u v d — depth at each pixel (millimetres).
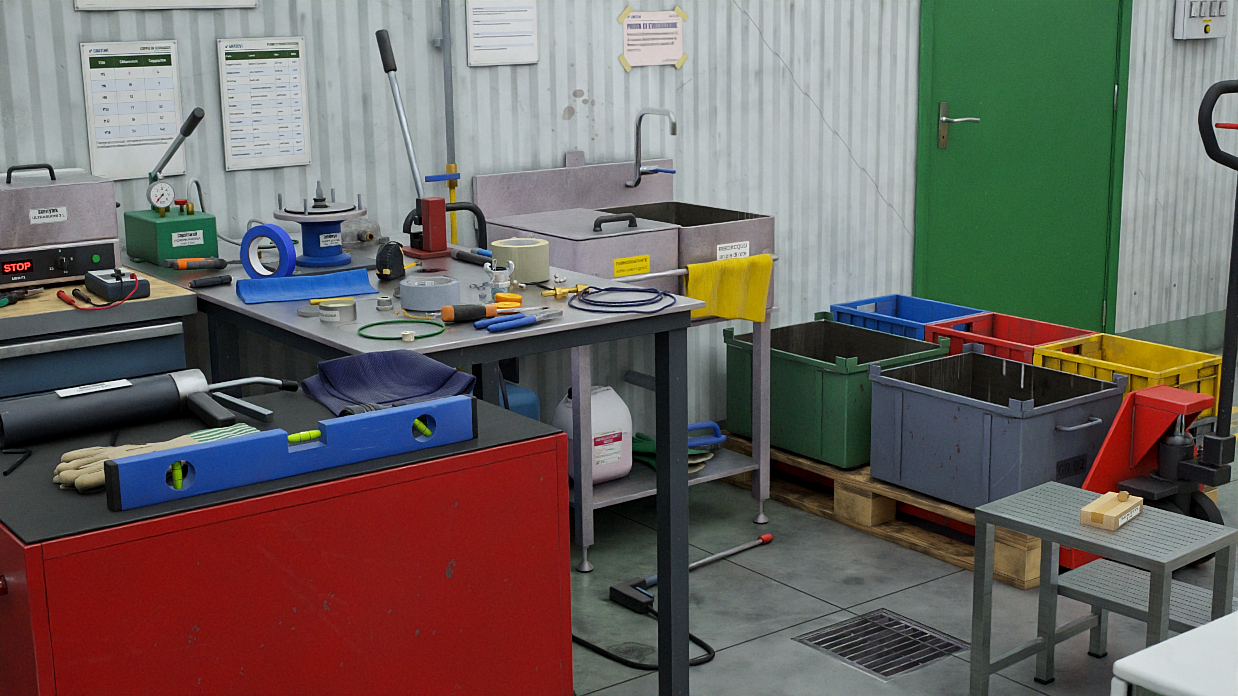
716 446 4499
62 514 1669
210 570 1708
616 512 4520
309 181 3923
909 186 5207
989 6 5286
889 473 4240
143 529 1655
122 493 1675
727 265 4053
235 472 1749
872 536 4293
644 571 4057
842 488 4370
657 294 3048
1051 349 4406
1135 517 3075
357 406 1916
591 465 4007
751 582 3972
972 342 4572
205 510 1693
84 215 3203
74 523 1640
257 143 3812
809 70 4849
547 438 1949
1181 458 3916
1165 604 2864
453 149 4095
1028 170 5546
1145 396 3935
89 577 1628
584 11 4319
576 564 4113
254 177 3830
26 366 2981
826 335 4939
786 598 3864
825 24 4865
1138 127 5877
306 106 3872
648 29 4456
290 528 1757
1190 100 6052
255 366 3911
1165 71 5931
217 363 3172
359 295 3080
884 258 5193
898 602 3829
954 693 3331
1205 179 6194
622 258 3931
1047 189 5625
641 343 4640
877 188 5116
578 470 4000
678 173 4614
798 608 3800
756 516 4414
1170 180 6051
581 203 4390
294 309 2951
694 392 4785
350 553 1809
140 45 3604
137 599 1664
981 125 5360
